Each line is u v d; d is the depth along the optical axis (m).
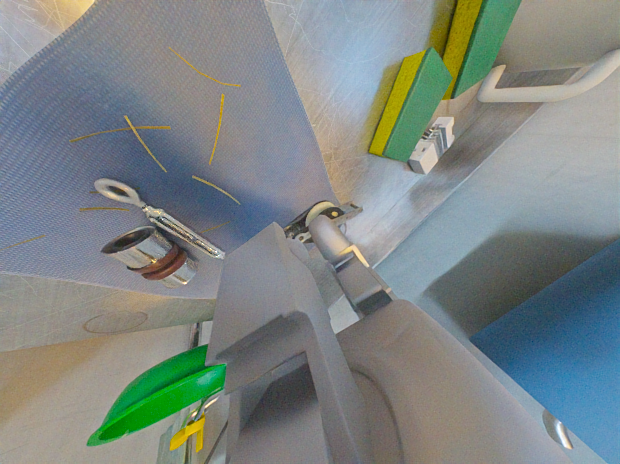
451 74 0.162
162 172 0.106
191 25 0.074
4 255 0.090
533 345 0.120
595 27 0.127
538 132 0.237
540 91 0.162
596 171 0.188
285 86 0.110
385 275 0.329
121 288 0.144
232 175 0.132
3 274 0.096
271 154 0.138
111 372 0.717
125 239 0.110
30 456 0.478
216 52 0.084
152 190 0.109
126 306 0.161
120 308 0.159
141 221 0.118
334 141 0.163
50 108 0.068
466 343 0.218
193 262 0.154
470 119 0.279
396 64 0.141
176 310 0.206
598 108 0.203
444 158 0.305
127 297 0.155
